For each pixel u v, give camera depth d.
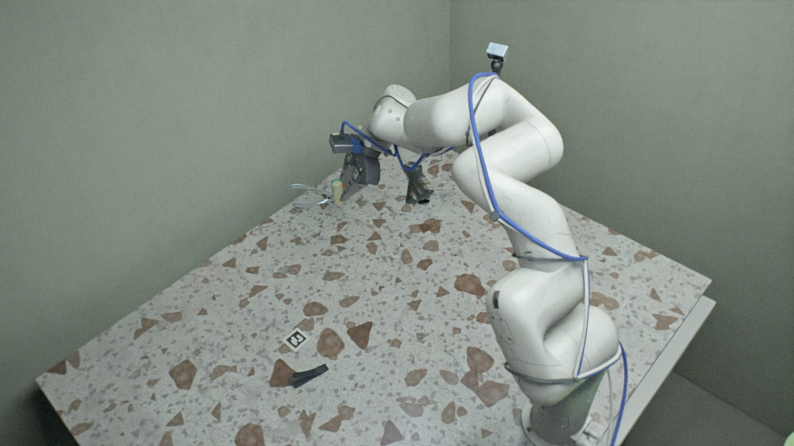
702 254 1.724
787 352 1.707
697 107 1.487
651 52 1.490
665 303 1.255
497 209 0.802
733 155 1.491
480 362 1.185
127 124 1.223
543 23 1.663
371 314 1.289
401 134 1.153
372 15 1.621
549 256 0.818
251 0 1.311
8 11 0.971
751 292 1.679
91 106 1.149
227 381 1.195
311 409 1.138
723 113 1.449
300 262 1.413
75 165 1.178
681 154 1.591
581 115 1.748
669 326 1.213
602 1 1.505
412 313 1.283
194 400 1.170
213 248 1.569
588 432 1.036
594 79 1.649
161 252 1.443
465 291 1.316
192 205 1.449
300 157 1.662
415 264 1.383
